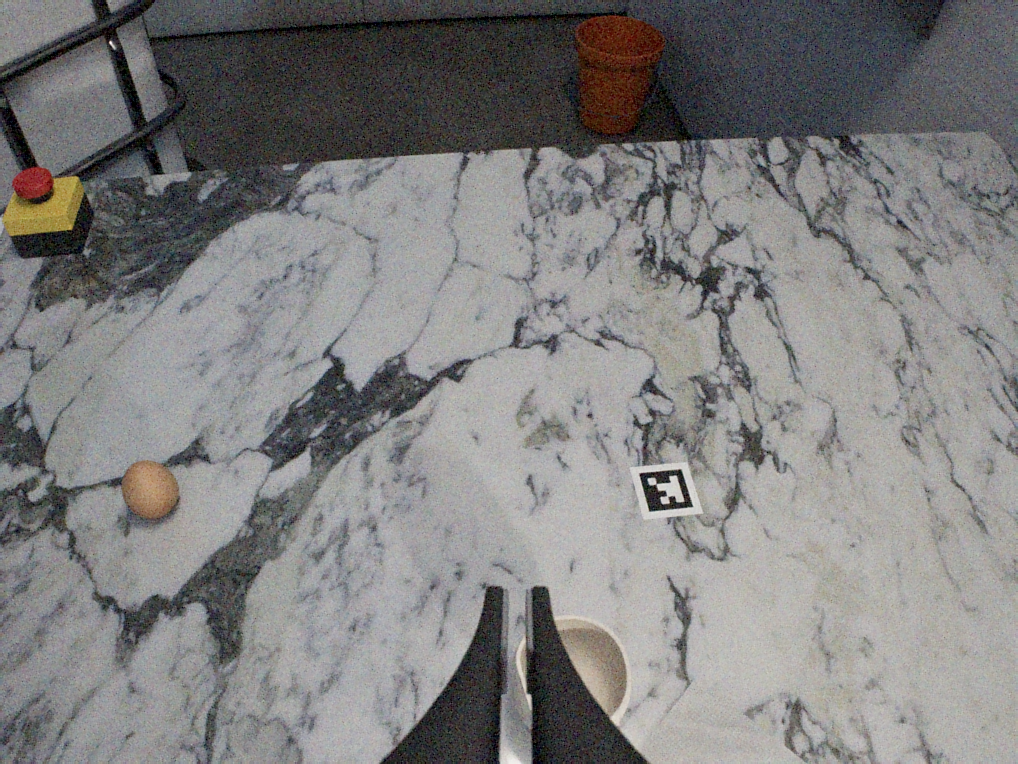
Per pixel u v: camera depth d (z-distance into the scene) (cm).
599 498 64.9
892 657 56.8
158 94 143.1
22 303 76.9
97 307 76.8
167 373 71.7
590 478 66.1
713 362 75.0
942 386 74.1
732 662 56.3
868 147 100.2
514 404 70.9
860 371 74.9
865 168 97.0
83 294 77.9
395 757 11.9
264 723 52.4
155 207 87.1
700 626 58.1
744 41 195.2
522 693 48.3
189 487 64.1
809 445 69.1
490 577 60.1
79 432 67.1
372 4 272.4
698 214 89.4
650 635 57.5
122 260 81.3
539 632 14.9
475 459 67.0
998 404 72.9
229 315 76.7
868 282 83.2
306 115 238.1
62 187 80.5
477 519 63.3
